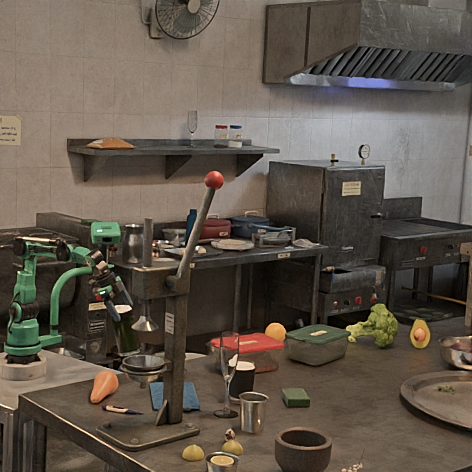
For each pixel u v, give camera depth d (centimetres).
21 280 282.1
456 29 580.4
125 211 535.8
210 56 559.2
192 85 553.7
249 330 596.8
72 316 463.9
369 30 529.9
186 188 562.6
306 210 572.9
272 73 581.4
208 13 512.4
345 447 227.6
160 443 223.1
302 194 574.6
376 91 661.5
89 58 505.4
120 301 543.4
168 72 540.8
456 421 244.1
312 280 573.2
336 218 569.1
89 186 517.4
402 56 622.2
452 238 634.6
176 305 228.1
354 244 583.7
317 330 304.6
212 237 548.4
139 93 529.8
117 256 488.3
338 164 587.4
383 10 534.8
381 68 622.6
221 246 514.9
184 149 521.7
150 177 543.7
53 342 299.3
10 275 432.8
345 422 244.7
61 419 238.5
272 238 535.5
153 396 254.7
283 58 572.9
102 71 511.8
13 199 488.5
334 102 635.4
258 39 582.0
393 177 688.7
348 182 570.9
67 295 456.2
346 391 270.1
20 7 475.5
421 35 559.9
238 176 585.0
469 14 586.2
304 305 580.3
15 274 434.4
